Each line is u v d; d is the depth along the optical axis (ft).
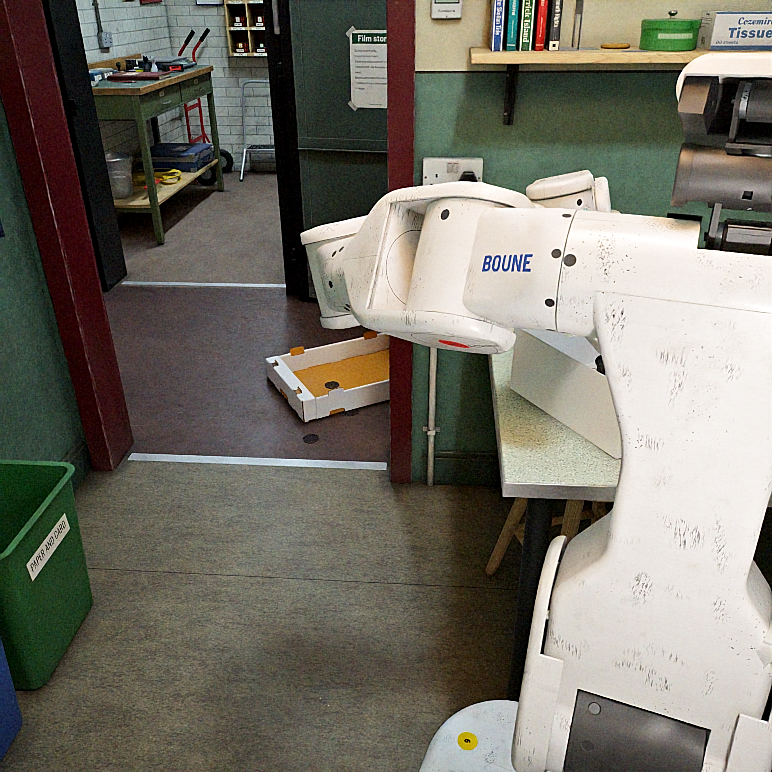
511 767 3.387
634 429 1.886
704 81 1.680
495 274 1.960
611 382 1.877
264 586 6.153
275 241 14.668
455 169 5.795
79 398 7.234
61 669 5.416
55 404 7.018
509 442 3.666
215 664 5.443
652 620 2.051
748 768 2.026
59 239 6.441
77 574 5.660
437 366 6.797
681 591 1.988
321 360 9.719
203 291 12.250
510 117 5.585
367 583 6.172
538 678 2.214
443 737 3.528
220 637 5.670
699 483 1.868
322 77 10.036
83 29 14.475
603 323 1.826
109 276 12.317
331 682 5.291
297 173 10.785
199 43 18.546
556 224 1.863
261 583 6.185
